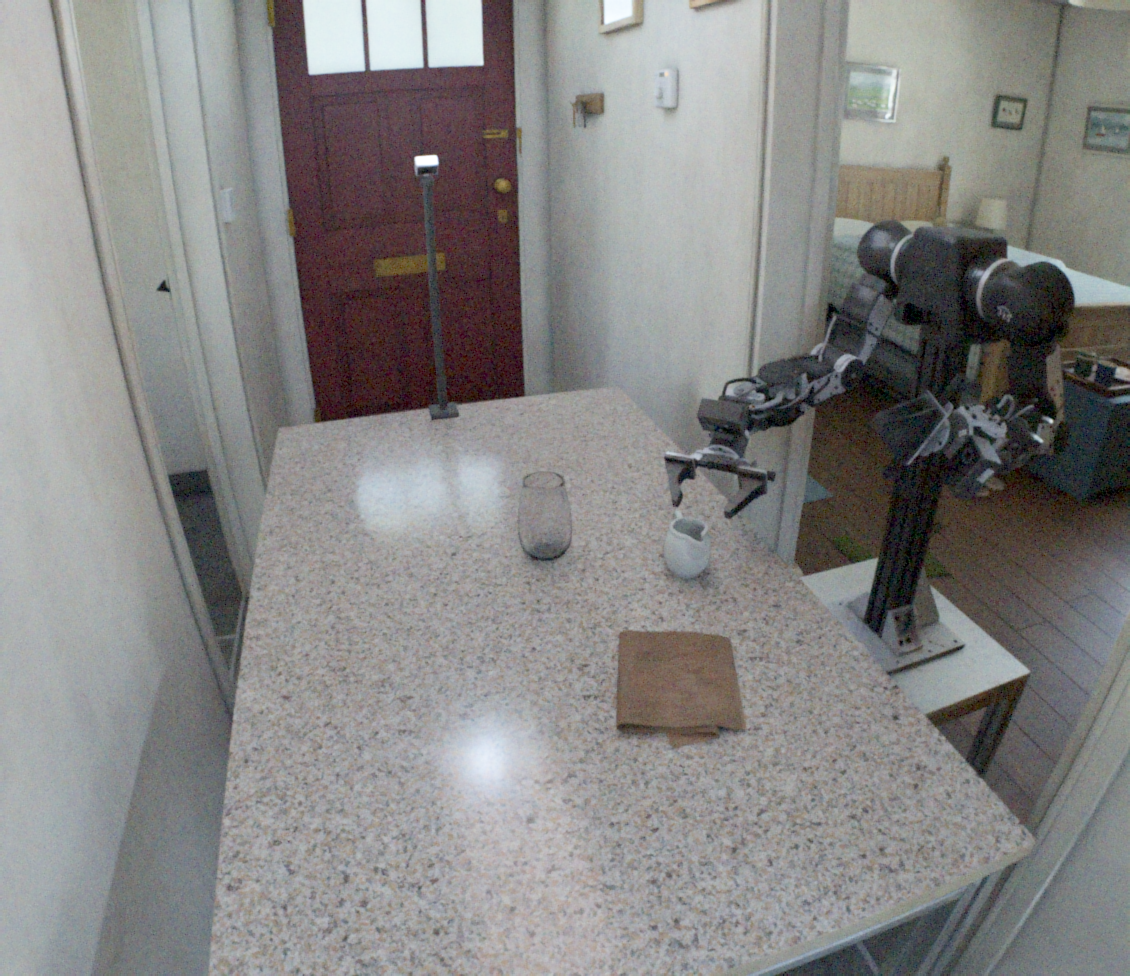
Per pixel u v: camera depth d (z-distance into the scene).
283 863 0.631
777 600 1.005
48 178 0.780
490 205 2.750
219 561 2.456
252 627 0.951
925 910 0.641
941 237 1.014
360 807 0.697
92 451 0.871
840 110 1.237
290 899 0.597
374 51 2.395
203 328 1.883
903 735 0.770
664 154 1.687
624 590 1.034
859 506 2.769
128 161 2.294
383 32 2.373
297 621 0.966
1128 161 4.168
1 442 0.637
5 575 0.614
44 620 0.678
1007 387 2.955
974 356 2.948
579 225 2.449
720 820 0.684
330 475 1.351
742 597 1.014
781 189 1.277
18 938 0.509
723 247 1.482
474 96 2.561
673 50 1.536
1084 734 0.740
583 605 1.005
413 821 0.685
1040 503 2.761
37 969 0.522
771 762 0.749
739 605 0.998
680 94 1.545
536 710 0.828
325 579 1.055
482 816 0.693
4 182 0.669
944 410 0.846
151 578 1.038
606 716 0.818
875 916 0.583
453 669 0.889
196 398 1.959
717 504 1.245
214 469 2.063
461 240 2.780
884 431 0.845
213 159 1.727
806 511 2.744
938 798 0.688
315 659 0.898
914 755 0.742
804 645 0.918
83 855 0.654
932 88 4.394
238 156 2.169
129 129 2.249
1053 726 1.711
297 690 0.847
